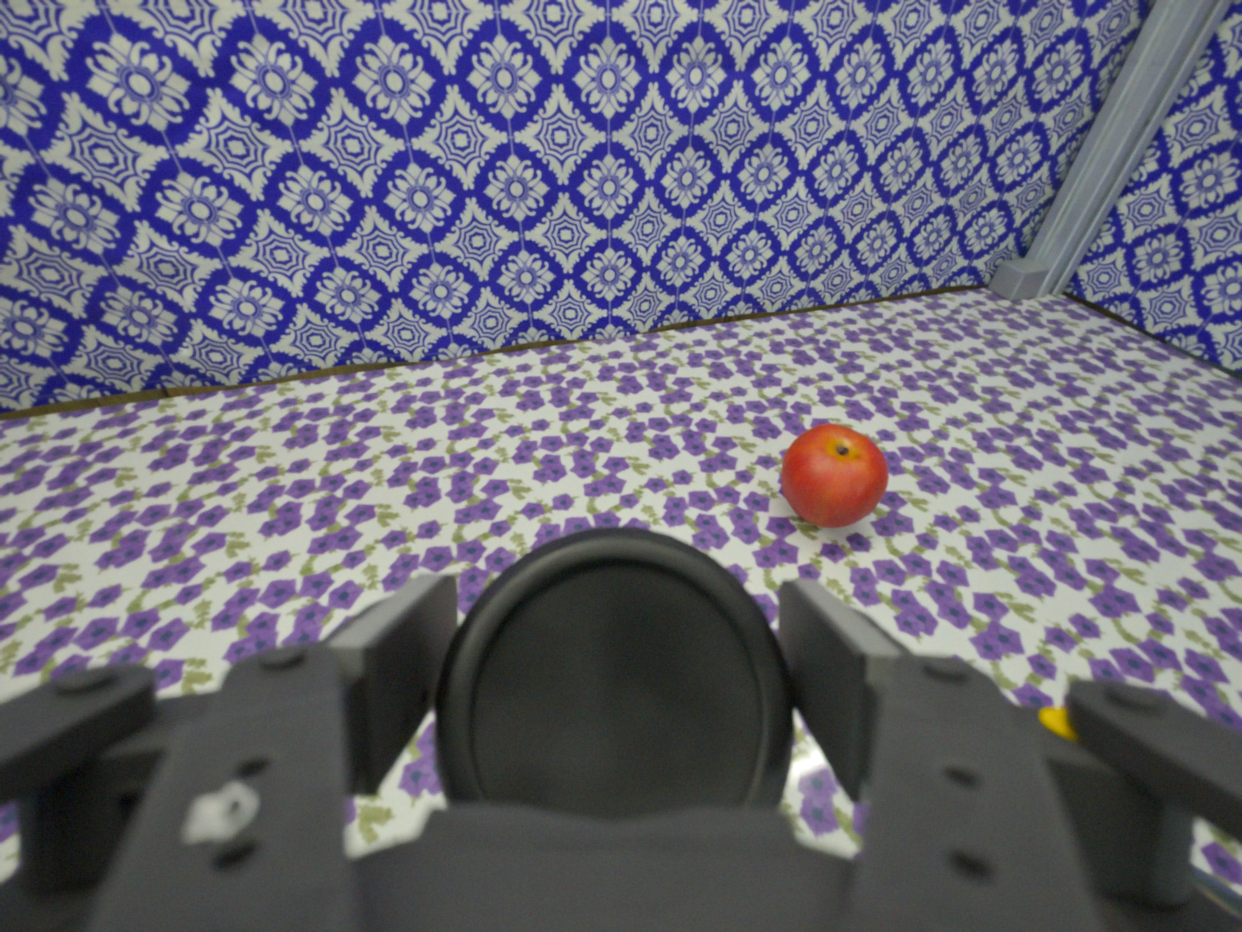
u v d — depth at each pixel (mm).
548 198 453
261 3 332
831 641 83
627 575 97
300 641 290
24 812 54
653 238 501
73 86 327
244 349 455
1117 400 482
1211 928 54
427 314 478
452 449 412
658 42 404
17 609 300
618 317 535
